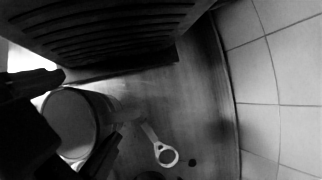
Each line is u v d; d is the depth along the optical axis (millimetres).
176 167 350
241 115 346
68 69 275
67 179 57
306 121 165
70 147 153
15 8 61
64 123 175
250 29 262
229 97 337
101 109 148
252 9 238
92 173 83
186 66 375
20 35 94
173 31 205
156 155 327
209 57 385
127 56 294
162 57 329
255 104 294
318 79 137
